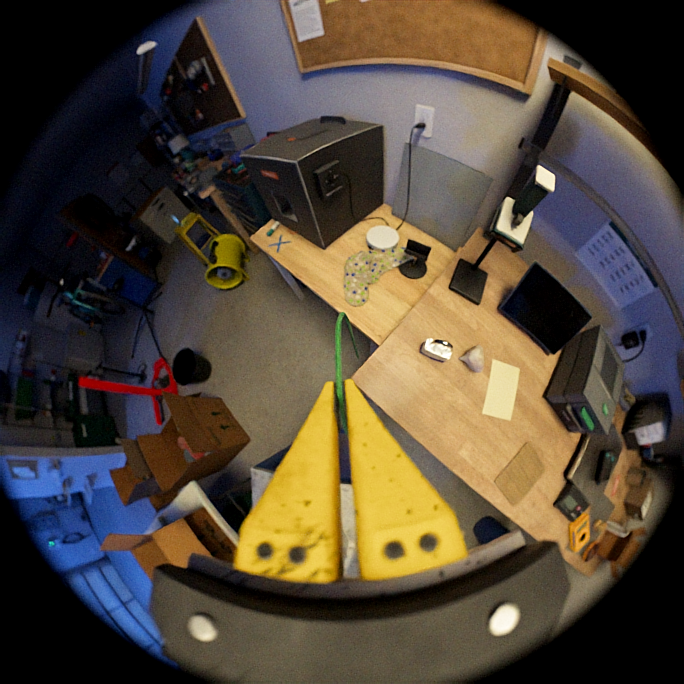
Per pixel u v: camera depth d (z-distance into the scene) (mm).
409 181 586
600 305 308
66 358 1168
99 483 1028
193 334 1725
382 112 426
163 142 1294
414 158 529
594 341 262
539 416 371
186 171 1282
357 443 57
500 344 454
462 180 474
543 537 220
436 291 526
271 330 1589
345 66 286
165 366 1582
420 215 717
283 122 705
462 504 977
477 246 552
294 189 541
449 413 430
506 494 322
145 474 678
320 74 348
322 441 59
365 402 75
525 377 413
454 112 287
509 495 318
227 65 335
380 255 750
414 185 625
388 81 293
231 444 1114
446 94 246
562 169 154
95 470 955
